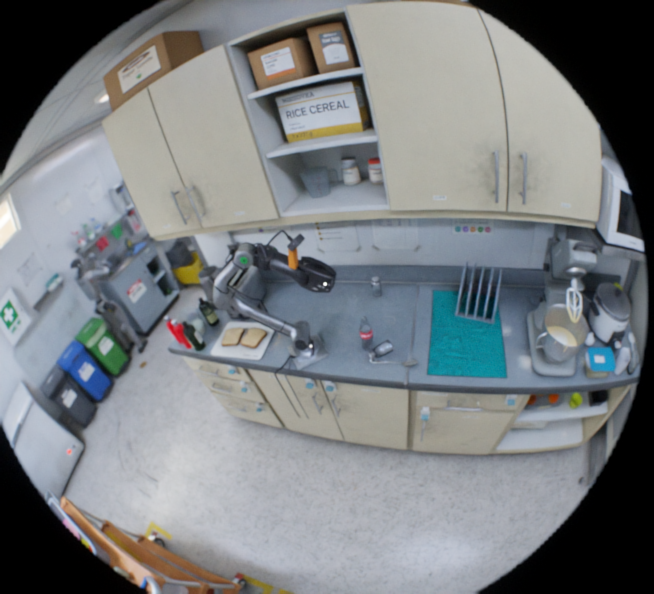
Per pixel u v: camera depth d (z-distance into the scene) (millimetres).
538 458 1307
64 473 1751
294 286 1729
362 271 1565
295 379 1359
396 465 1634
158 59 777
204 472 1853
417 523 1303
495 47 462
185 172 1095
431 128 729
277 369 1292
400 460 1653
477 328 1173
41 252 2181
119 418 2383
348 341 1316
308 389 1387
